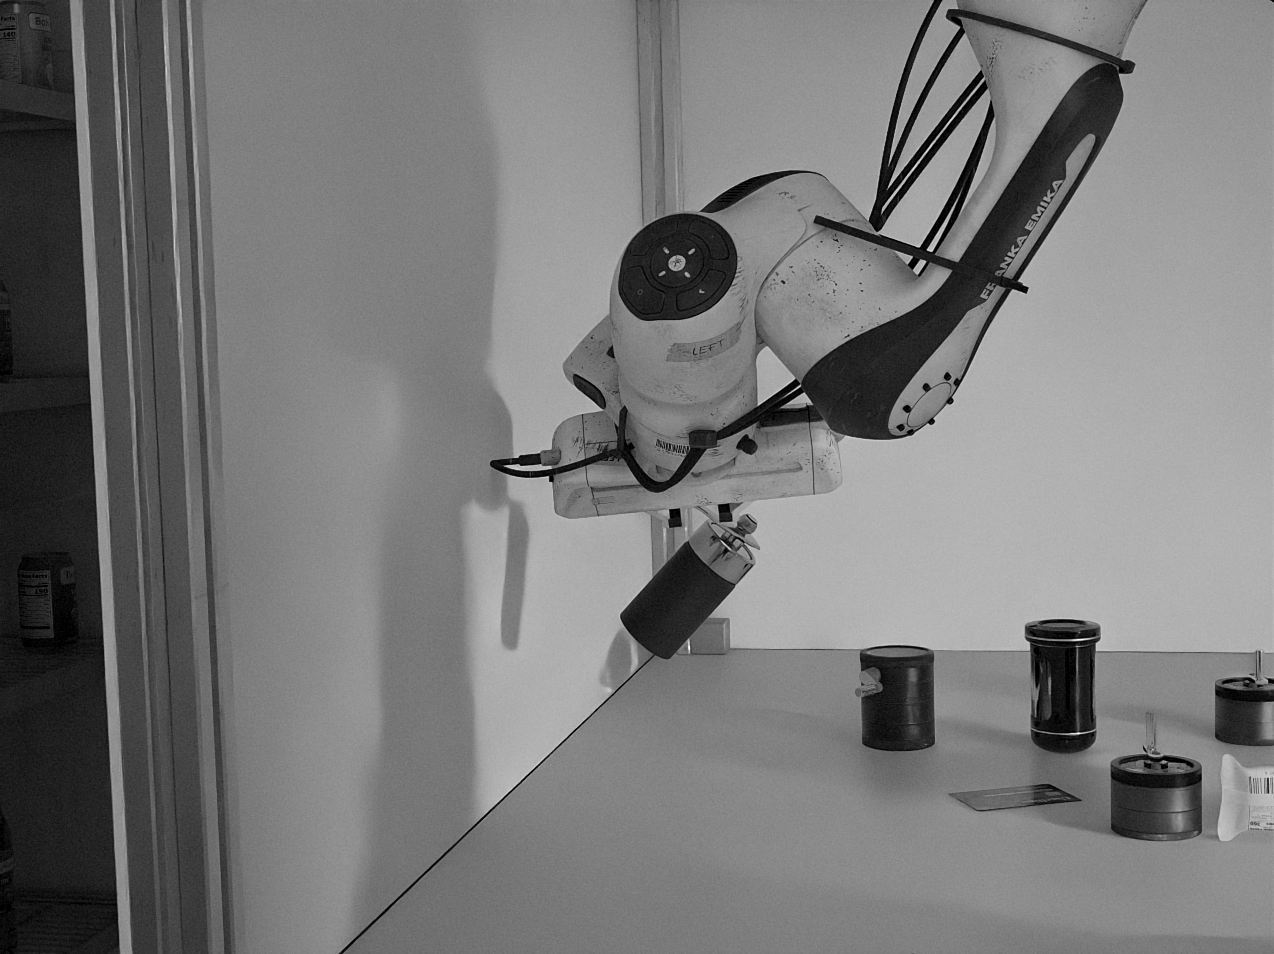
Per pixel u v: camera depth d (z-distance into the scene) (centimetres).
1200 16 197.8
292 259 108.1
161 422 85.2
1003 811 142.1
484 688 145.3
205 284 87.1
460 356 140.1
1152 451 202.6
